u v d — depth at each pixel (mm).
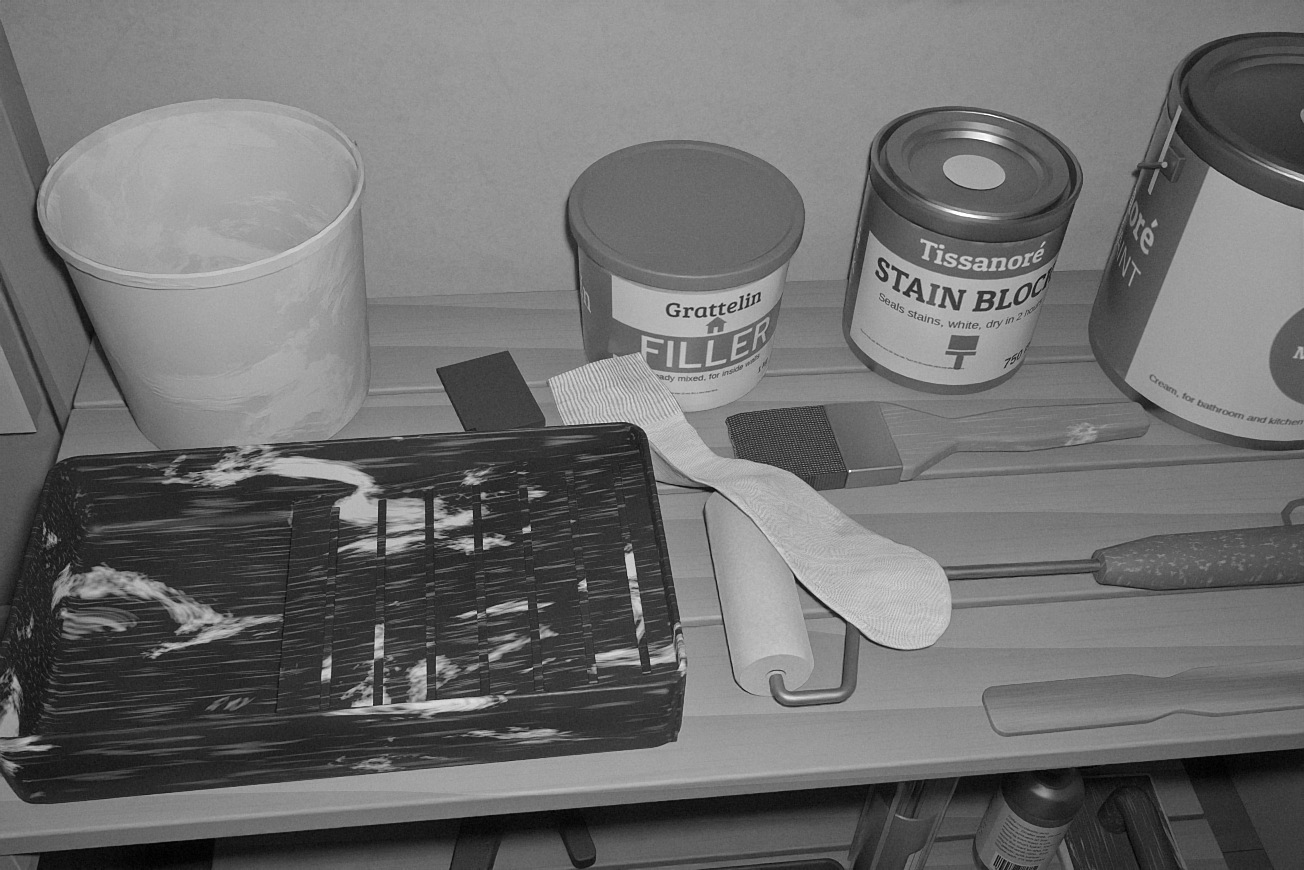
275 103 652
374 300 750
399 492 616
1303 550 609
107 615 582
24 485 858
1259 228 611
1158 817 909
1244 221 614
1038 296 685
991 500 659
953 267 653
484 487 613
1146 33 712
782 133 731
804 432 669
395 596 572
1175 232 650
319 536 601
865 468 651
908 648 579
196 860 1030
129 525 617
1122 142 762
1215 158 614
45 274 679
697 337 653
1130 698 572
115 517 615
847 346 738
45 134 681
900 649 591
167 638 575
